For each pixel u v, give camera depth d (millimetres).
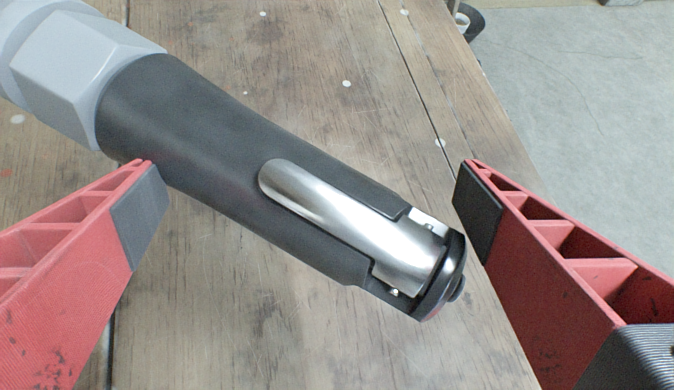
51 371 63
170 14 387
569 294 65
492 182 105
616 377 55
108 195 84
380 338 258
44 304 61
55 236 73
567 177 1495
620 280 71
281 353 245
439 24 442
